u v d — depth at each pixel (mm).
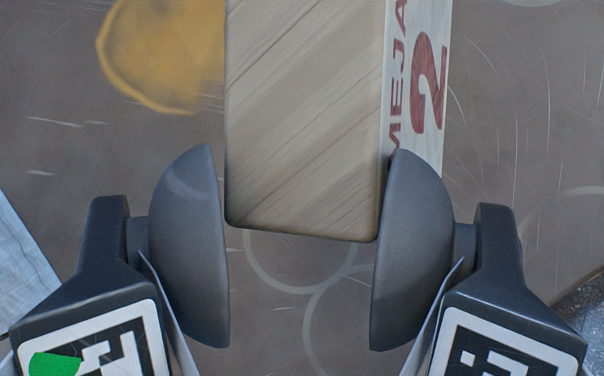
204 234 93
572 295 1011
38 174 308
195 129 301
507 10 289
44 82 306
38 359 73
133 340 80
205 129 301
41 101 307
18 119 308
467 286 81
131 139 304
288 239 299
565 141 288
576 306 1011
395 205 95
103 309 77
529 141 289
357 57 108
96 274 81
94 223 95
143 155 304
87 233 92
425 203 98
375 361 297
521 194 290
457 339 81
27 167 308
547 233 290
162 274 98
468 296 79
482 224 98
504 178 291
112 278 80
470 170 292
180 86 301
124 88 303
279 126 116
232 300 302
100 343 77
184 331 104
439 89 163
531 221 290
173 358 305
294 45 113
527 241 291
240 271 301
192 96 301
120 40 303
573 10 287
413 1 125
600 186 288
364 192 111
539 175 290
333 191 114
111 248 88
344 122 111
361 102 109
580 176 288
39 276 308
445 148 292
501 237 94
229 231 301
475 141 291
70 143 306
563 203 289
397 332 99
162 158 303
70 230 307
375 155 110
